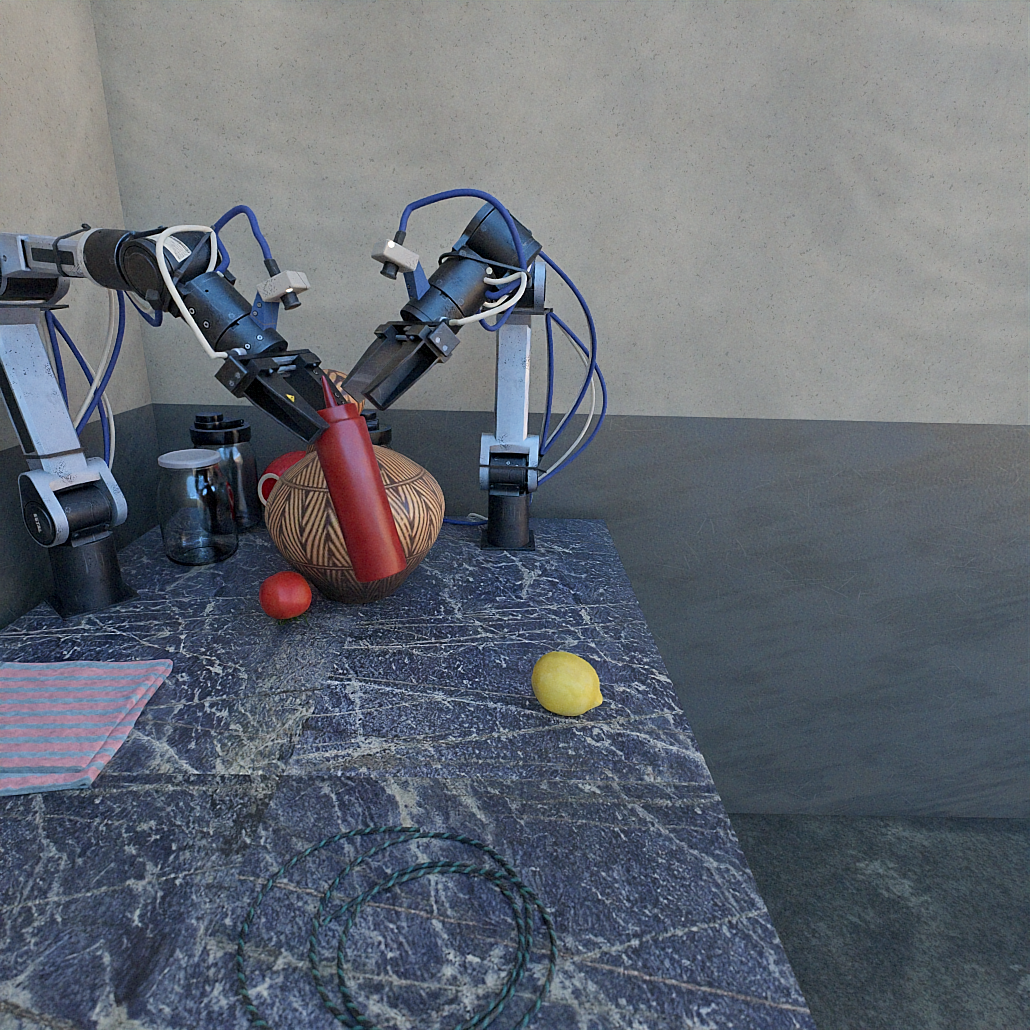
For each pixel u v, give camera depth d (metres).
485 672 0.720
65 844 0.486
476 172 1.056
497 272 0.682
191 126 1.033
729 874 0.476
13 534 0.849
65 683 0.666
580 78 1.014
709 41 0.999
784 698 1.382
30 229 0.869
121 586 0.856
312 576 0.816
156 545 1.041
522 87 1.018
